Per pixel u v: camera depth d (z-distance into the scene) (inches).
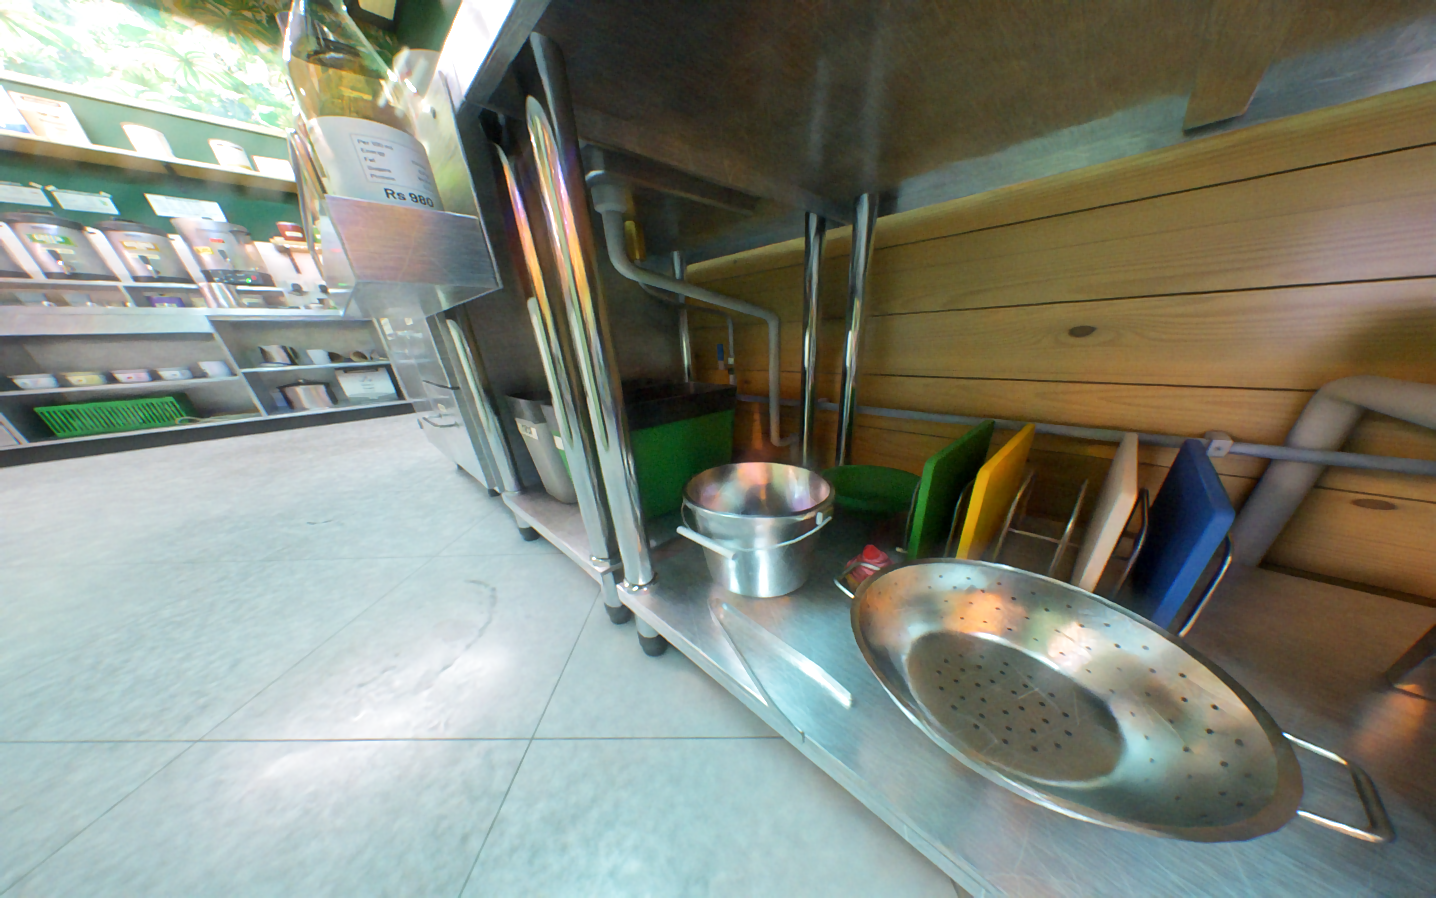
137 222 79.58
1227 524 11.14
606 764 15.90
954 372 26.58
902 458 31.39
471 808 14.60
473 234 13.30
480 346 29.72
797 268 31.99
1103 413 21.97
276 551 34.57
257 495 48.87
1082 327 21.38
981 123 16.08
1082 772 10.24
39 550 36.81
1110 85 13.87
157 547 36.34
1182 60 12.69
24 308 64.48
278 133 93.57
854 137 16.77
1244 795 8.18
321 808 14.82
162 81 82.00
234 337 93.61
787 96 13.65
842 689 13.06
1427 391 11.22
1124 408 21.30
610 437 15.42
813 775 15.17
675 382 32.61
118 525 41.70
